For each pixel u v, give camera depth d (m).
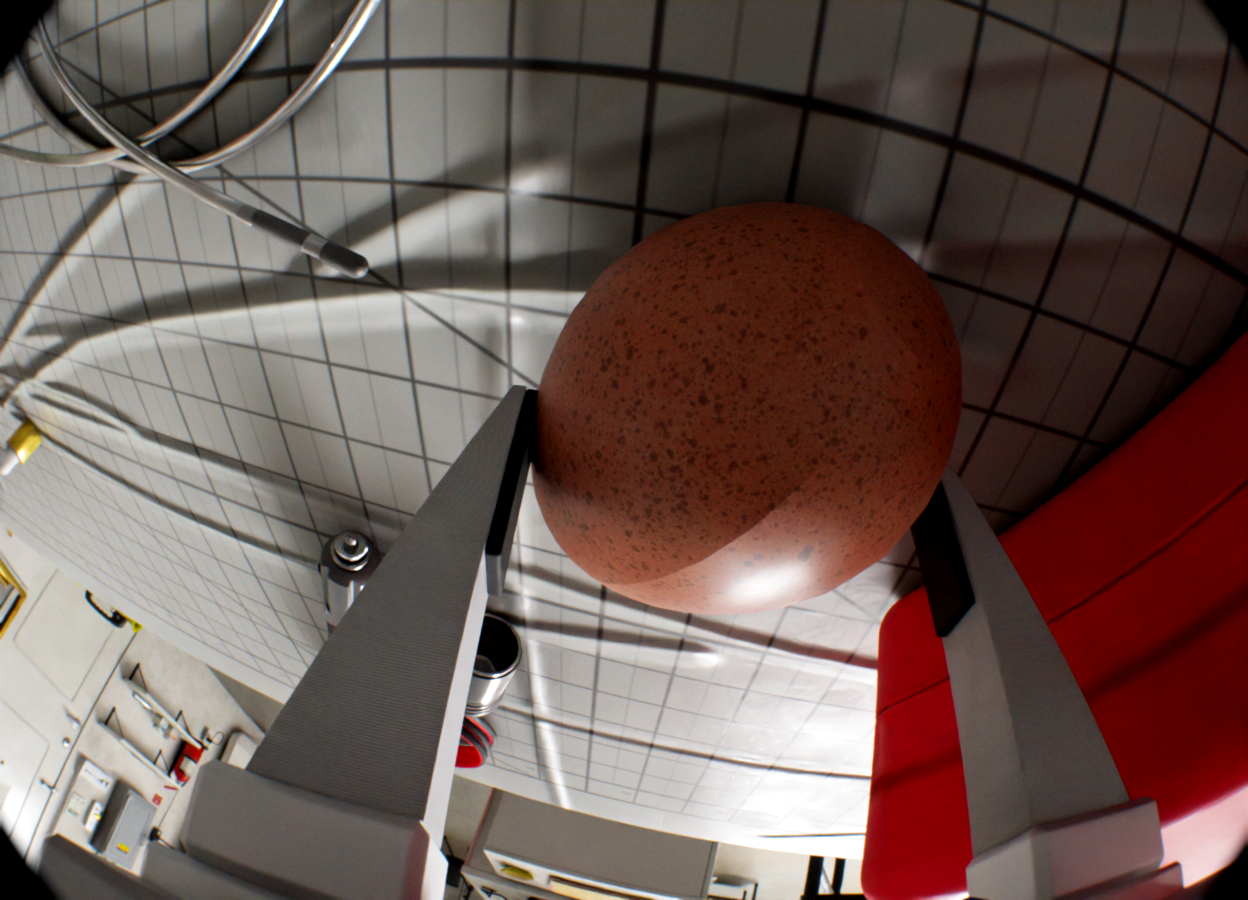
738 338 0.073
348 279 0.140
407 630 0.070
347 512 0.200
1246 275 0.084
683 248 0.081
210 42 0.103
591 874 1.528
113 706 2.667
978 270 0.106
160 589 0.317
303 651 0.295
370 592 0.072
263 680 0.356
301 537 0.220
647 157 0.109
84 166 0.131
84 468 0.251
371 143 0.117
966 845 0.094
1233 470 0.080
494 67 0.102
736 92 0.098
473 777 0.355
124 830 2.481
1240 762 0.054
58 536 0.346
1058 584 0.112
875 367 0.071
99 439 0.226
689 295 0.076
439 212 0.125
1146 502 0.099
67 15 0.095
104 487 0.255
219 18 0.099
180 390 0.184
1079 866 0.051
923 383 0.073
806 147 0.101
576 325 0.090
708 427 0.074
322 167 0.123
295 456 0.189
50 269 0.163
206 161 0.120
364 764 0.057
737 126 0.102
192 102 0.110
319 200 0.128
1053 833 0.054
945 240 0.105
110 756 2.590
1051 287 0.103
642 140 0.107
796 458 0.072
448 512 0.083
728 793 0.283
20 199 0.144
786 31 0.088
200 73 0.109
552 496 0.097
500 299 0.136
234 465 0.202
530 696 0.254
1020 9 0.073
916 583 0.162
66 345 0.189
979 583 0.085
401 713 0.062
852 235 0.077
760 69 0.094
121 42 0.103
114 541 0.298
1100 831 0.054
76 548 0.342
